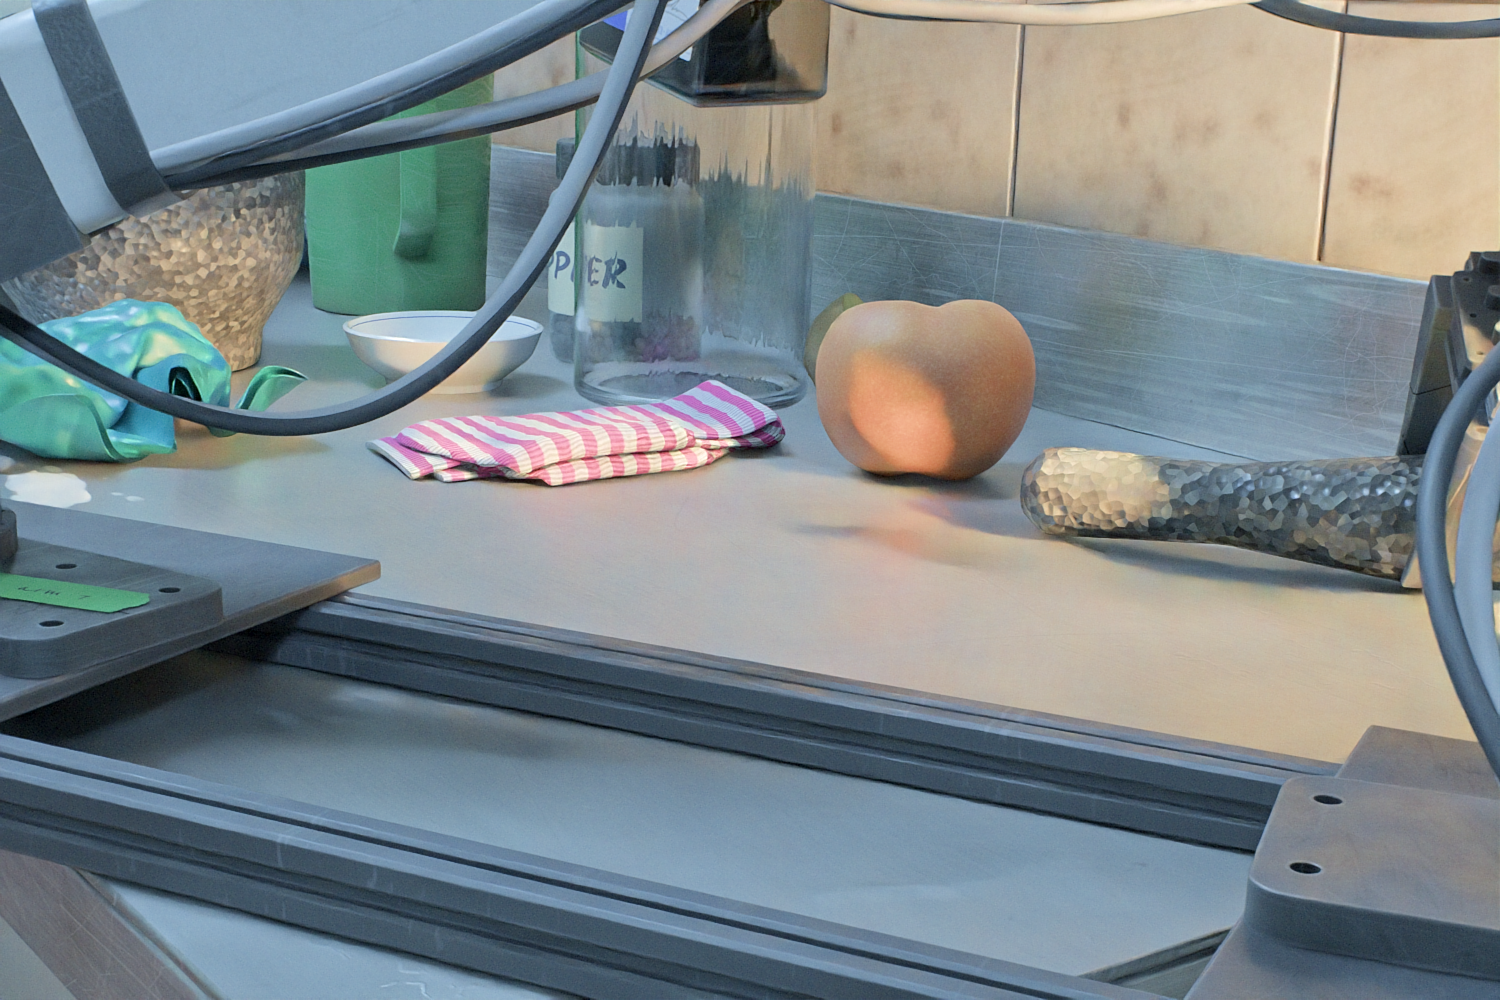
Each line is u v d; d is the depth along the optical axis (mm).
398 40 557
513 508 833
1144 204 1027
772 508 846
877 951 410
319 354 1162
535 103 564
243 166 547
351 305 1294
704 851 506
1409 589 756
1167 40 1000
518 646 593
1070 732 539
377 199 1269
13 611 551
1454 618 338
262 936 454
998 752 536
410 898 442
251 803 472
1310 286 922
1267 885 403
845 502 860
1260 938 404
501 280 1475
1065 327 1046
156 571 592
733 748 570
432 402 1039
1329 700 631
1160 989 464
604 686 587
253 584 619
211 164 544
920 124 1148
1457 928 389
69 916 503
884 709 548
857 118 1190
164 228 1030
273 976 436
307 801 530
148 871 473
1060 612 714
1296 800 447
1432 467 354
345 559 649
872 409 869
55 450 877
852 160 1199
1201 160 994
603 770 557
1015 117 1091
